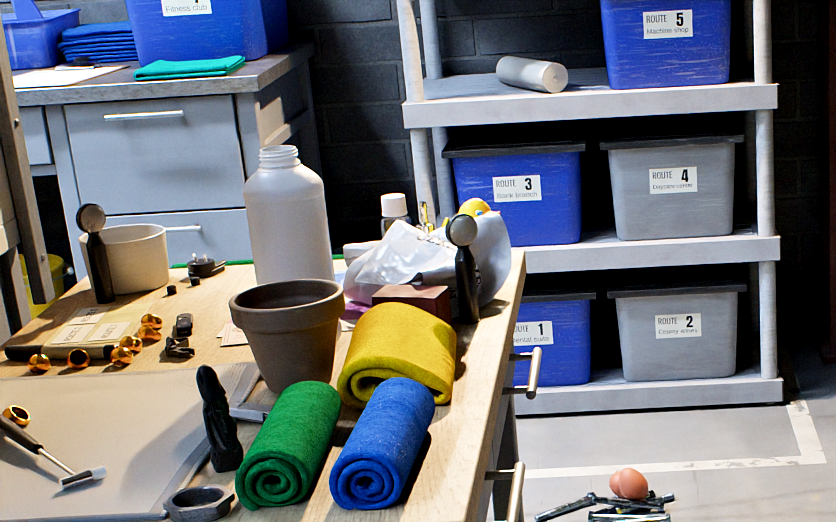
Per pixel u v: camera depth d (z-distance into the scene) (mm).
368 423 1301
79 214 1855
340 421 1451
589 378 3751
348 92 3882
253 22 3418
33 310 3515
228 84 3205
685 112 3447
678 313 3662
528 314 3657
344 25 3821
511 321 1772
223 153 3280
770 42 3410
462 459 1343
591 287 3667
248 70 3285
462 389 1521
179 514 1231
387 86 3877
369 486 1248
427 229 1977
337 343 1690
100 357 1677
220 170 3294
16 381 1616
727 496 3223
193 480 1329
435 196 3987
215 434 1331
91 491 1314
